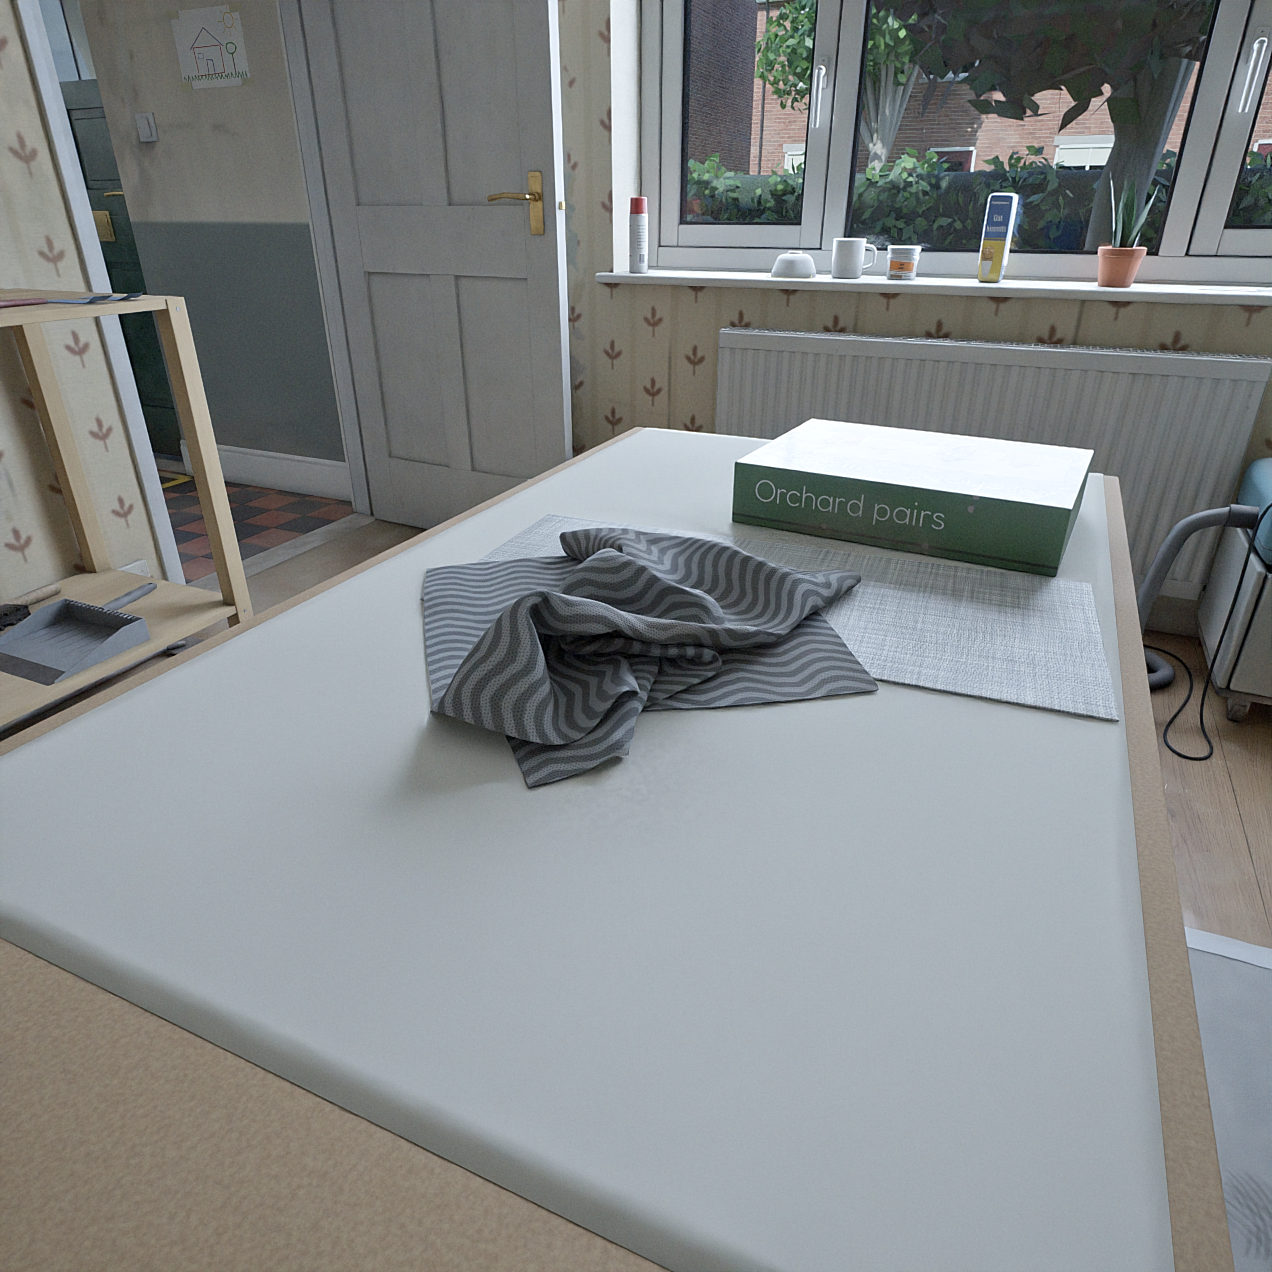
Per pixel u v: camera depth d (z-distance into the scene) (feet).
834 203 7.698
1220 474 6.538
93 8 9.419
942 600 2.026
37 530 6.603
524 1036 0.968
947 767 1.432
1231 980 4.055
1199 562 6.828
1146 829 1.291
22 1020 0.988
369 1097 0.902
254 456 11.119
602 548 2.063
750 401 7.811
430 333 8.674
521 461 8.756
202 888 1.179
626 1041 0.962
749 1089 0.910
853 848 1.252
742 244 8.203
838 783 1.393
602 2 7.282
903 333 7.351
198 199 9.875
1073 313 6.780
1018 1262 0.760
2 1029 0.977
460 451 9.032
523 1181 0.824
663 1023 0.983
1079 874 1.203
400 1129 0.870
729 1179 0.825
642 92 7.988
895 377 7.220
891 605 2.001
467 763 1.444
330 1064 0.936
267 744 1.495
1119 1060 0.941
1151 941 1.094
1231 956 4.183
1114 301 6.636
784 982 1.035
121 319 11.923
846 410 7.486
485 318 8.291
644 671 1.640
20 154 6.024
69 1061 0.941
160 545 7.533
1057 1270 0.755
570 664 1.677
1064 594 2.057
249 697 1.639
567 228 8.204
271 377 10.505
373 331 8.986
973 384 6.995
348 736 1.518
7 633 5.735
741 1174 0.830
